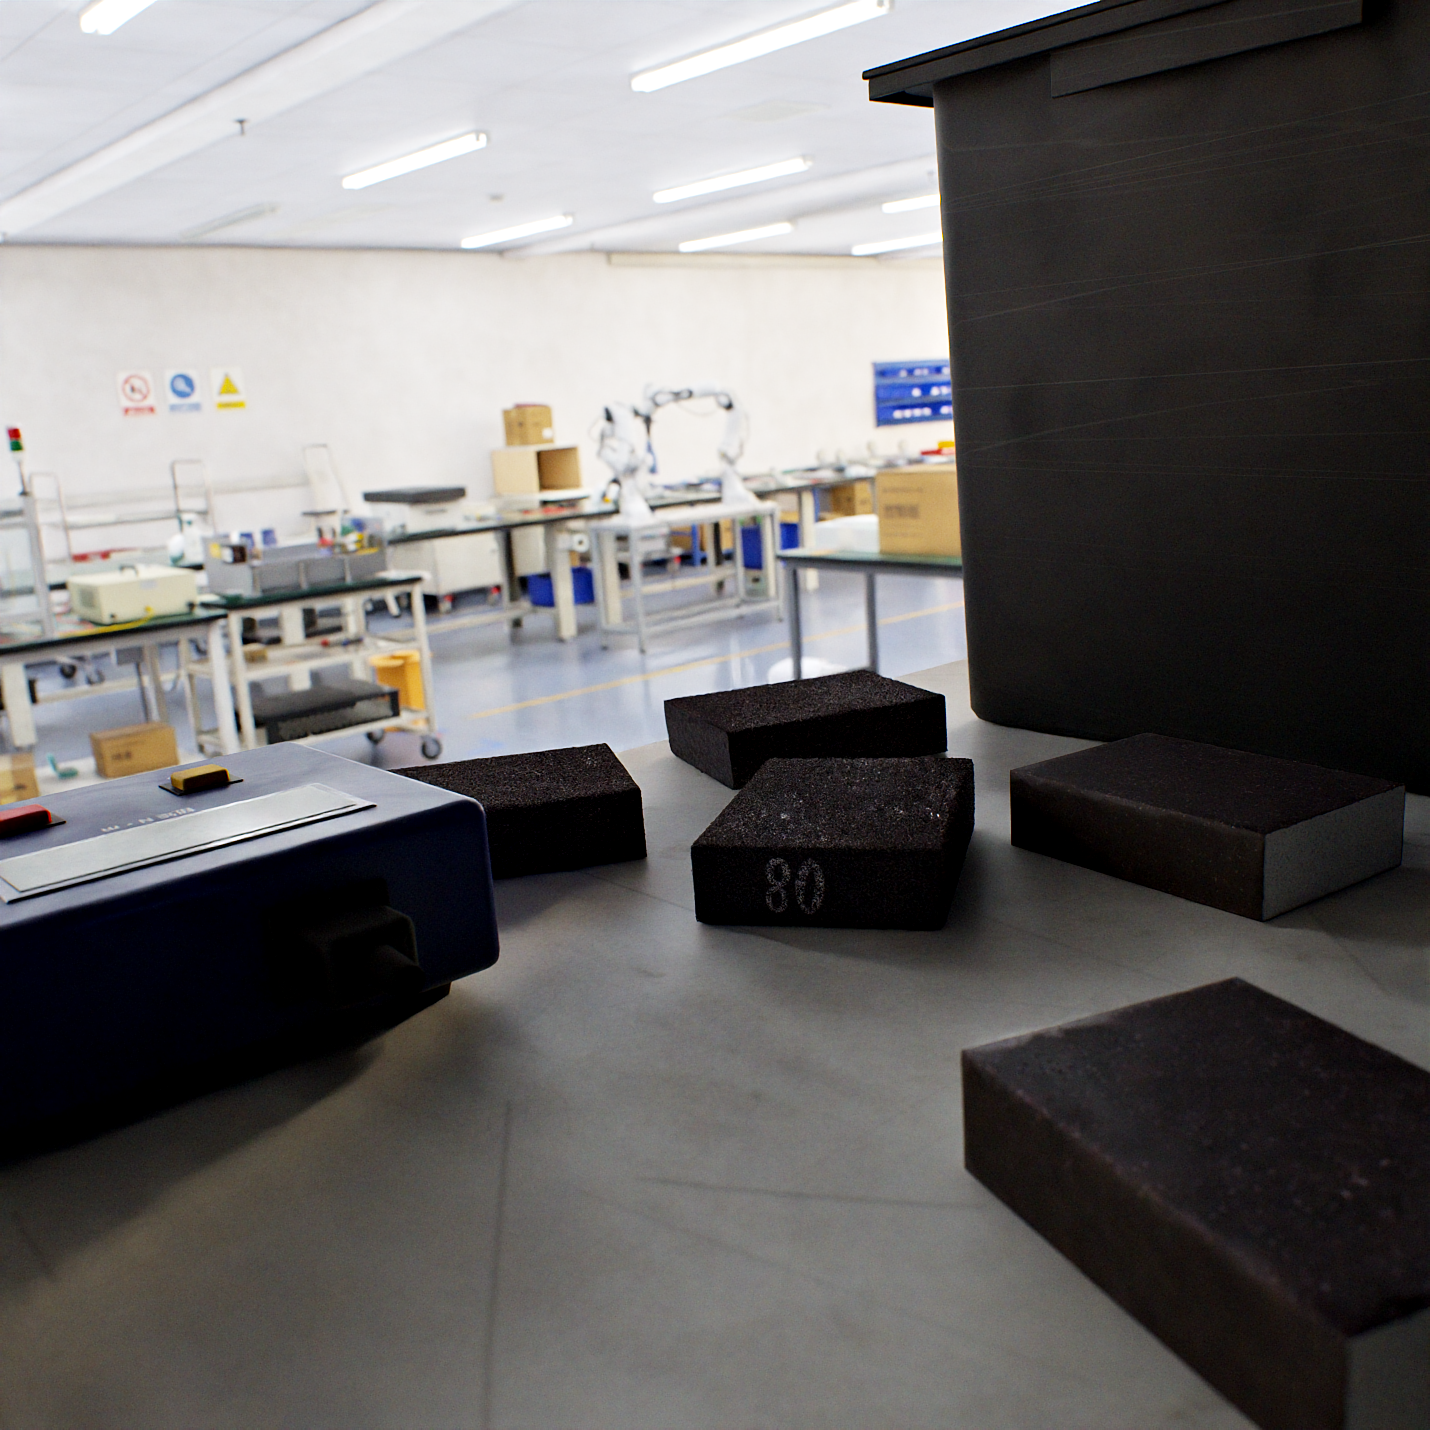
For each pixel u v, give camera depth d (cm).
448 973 37.3
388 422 1068.1
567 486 1132.0
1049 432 57.8
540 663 812.1
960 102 57.5
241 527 1002.7
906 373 1436.7
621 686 730.6
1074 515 57.8
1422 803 48.8
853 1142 29.6
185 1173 30.2
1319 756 51.9
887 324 1416.4
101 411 929.7
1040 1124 25.2
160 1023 32.3
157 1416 22.7
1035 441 58.4
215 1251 27.2
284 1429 22.2
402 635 836.3
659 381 1234.5
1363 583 49.2
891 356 1426.1
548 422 1090.3
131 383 939.8
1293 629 51.6
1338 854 41.0
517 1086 33.0
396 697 593.7
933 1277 24.9
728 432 868.2
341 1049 35.6
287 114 570.6
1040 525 59.2
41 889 32.0
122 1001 31.6
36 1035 30.4
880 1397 22.0
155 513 899.2
